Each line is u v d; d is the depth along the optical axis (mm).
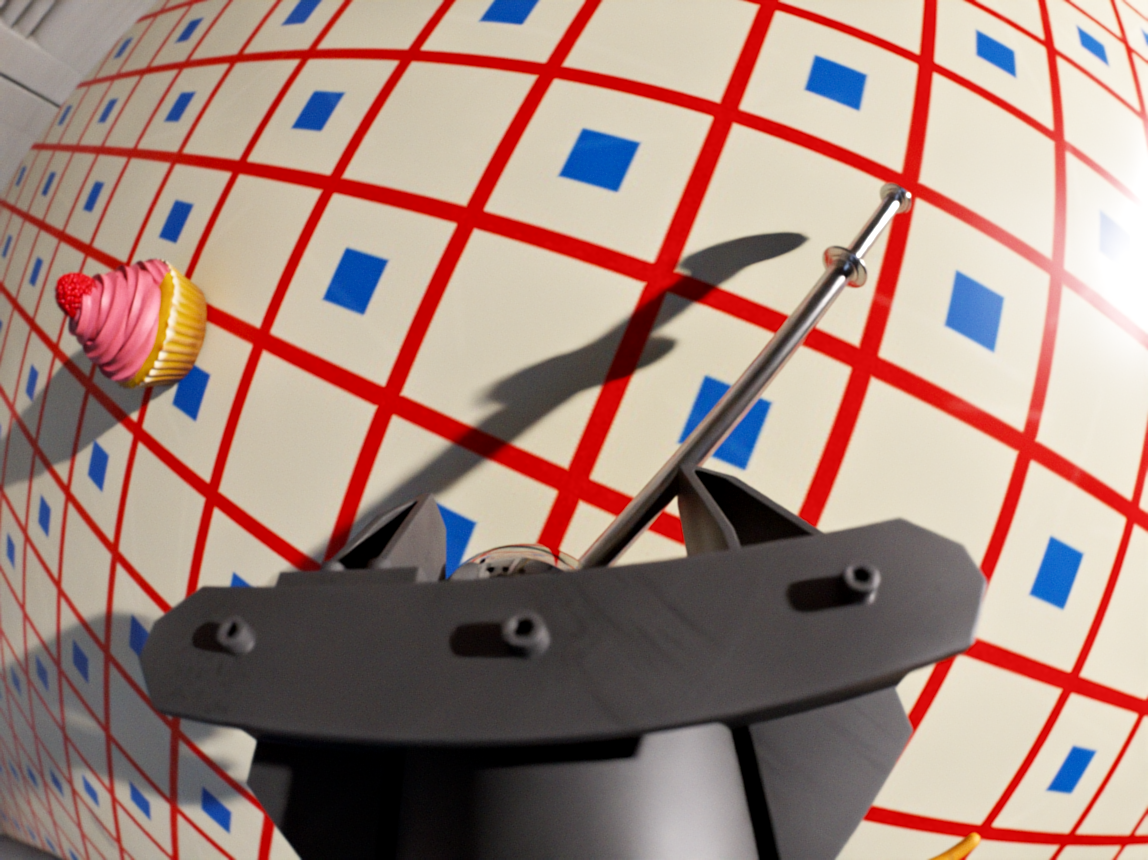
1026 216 148
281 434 198
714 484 119
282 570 194
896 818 142
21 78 314
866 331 160
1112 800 112
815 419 162
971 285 153
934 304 155
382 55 206
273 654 52
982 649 142
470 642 52
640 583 57
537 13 192
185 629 54
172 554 208
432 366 187
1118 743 118
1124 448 133
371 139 201
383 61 206
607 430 174
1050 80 144
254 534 198
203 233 219
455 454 183
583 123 183
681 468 124
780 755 64
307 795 63
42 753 249
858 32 165
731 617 52
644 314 174
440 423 185
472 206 189
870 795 55
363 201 199
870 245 141
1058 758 127
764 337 166
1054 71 143
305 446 195
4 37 237
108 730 220
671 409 170
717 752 61
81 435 233
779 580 54
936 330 155
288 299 202
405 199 195
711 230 172
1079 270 142
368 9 213
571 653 50
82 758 230
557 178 183
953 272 154
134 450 219
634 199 178
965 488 149
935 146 157
